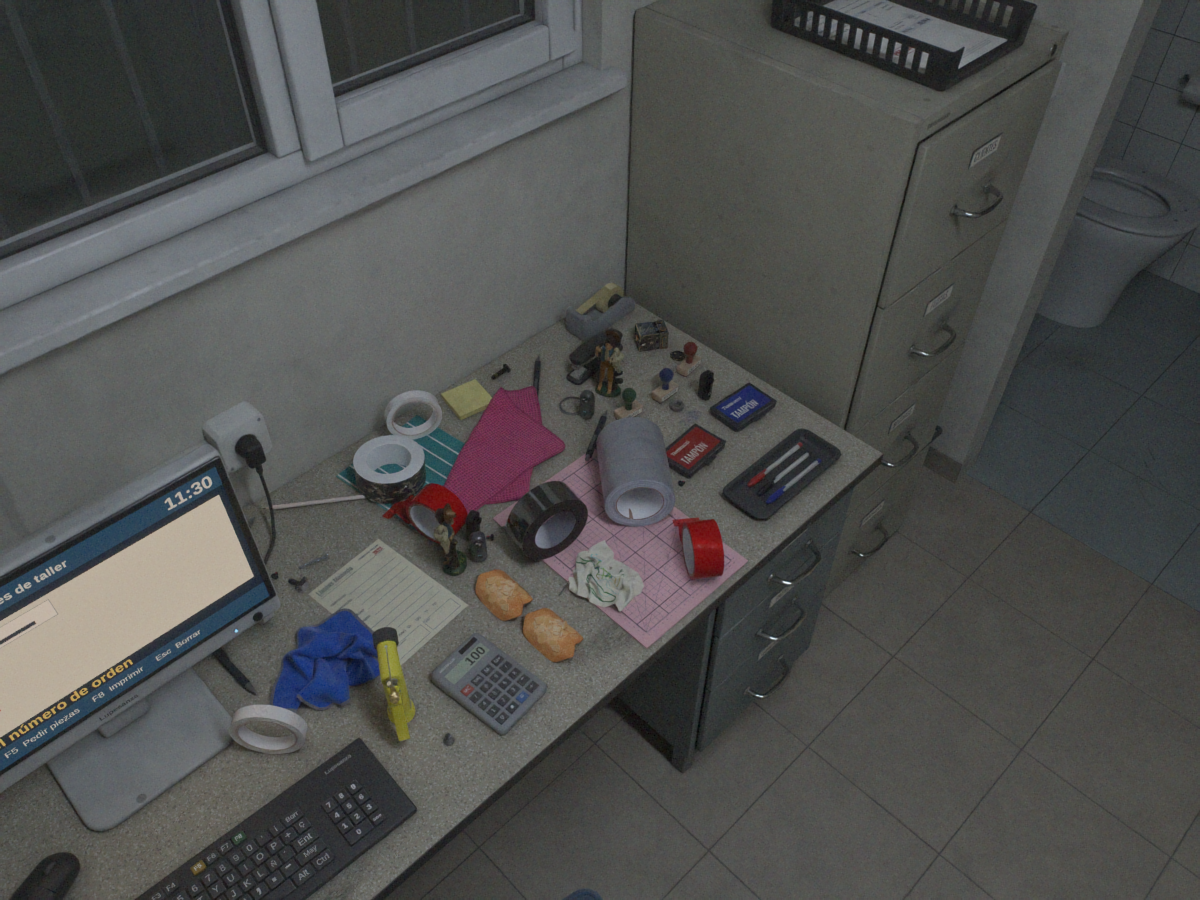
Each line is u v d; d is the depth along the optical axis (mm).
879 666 2349
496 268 1868
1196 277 3340
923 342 1951
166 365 1467
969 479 2767
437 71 1566
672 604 1568
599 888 1992
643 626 1539
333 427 1782
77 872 1263
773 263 1820
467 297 1853
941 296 1881
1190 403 2983
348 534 1672
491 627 1542
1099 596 2490
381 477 1684
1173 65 3068
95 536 1177
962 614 2452
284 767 1381
